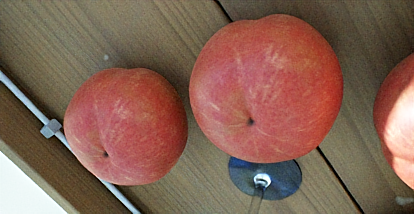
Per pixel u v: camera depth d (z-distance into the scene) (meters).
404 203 0.299
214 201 0.366
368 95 0.255
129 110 0.245
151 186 0.382
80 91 0.265
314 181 0.314
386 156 0.217
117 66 0.305
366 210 0.315
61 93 0.343
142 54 0.291
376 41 0.233
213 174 0.345
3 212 0.420
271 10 0.241
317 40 0.200
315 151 0.296
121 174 0.267
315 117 0.199
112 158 0.260
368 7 0.223
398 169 0.208
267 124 0.202
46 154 0.353
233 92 0.201
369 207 0.312
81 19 0.289
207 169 0.343
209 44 0.219
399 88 0.192
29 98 0.358
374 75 0.246
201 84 0.210
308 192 0.323
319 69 0.193
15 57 0.333
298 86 0.191
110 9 0.276
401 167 0.205
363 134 0.274
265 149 0.214
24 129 0.345
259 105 0.197
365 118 0.266
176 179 0.364
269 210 0.350
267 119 0.200
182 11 0.260
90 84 0.262
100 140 0.256
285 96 0.192
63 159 0.364
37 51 0.321
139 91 0.251
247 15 0.248
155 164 0.261
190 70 0.286
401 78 0.193
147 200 0.398
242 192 0.347
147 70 0.272
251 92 0.196
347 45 0.240
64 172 0.361
